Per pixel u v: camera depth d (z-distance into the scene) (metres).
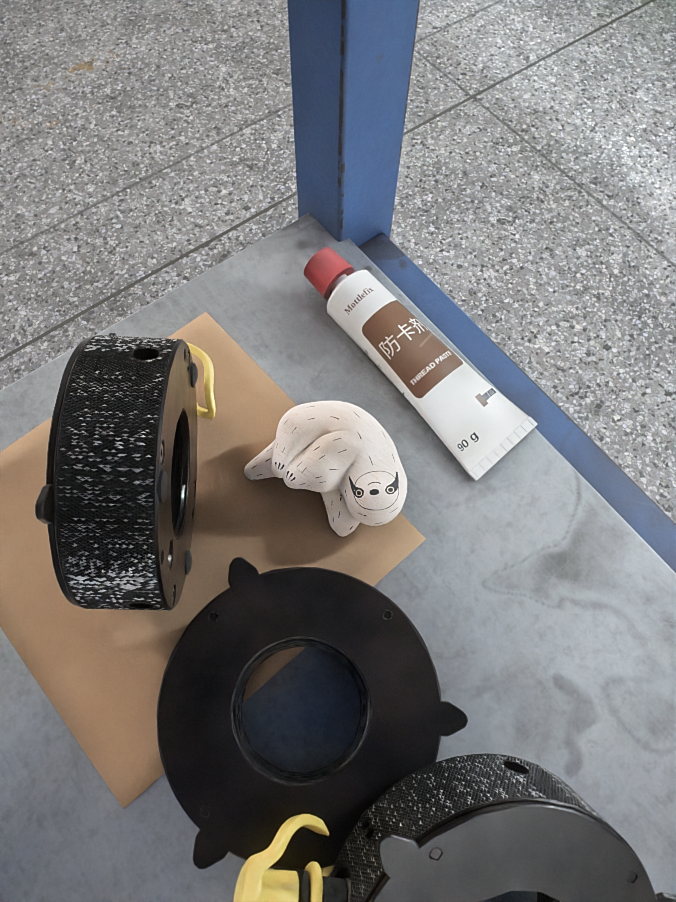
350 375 0.405
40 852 0.299
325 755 0.319
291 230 0.450
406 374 0.383
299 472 0.340
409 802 0.251
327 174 0.405
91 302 0.669
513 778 0.253
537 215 0.727
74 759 0.316
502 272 0.694
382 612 0.301
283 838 0.242
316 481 0.340
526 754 0.320
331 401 0.360
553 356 0.653
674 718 0.328
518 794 0.240
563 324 0.669
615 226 0.724
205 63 0.819
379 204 0.442
